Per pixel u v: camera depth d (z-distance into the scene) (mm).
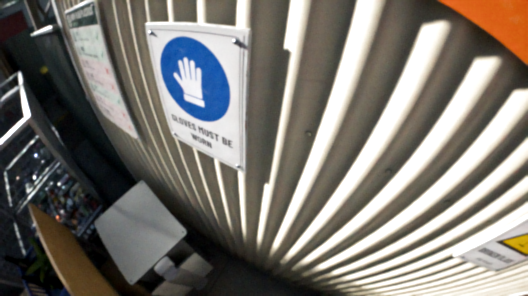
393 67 195
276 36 239
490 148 156
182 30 258
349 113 255
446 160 226
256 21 222
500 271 261
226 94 317
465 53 129
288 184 459
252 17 217
